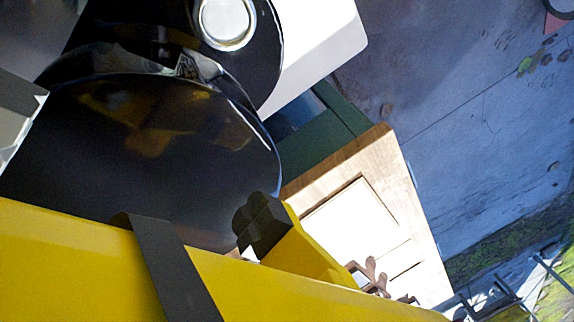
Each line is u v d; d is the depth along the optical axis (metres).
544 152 2.505
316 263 0.091
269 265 0.098
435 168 2.147
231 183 0.147
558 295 7.196
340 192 0.519
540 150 2.462
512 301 4.370
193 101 0.114
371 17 1.274
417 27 1.374
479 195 2.628
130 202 0.135
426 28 1.392
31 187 0.116
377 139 0.470
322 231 0.577
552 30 1.645
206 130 0.124
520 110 2.027
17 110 0.052
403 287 0.918
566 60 1.830
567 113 2.236
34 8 0.288
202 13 0.165
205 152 0.130
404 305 0.083
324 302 0.053
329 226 0.574
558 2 1.410
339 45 0.413
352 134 0.523
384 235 0.668
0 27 0.289
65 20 0.302
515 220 3.267
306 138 0.576
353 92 1.493
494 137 2.134
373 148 0.480
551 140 2.415
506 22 1.517
